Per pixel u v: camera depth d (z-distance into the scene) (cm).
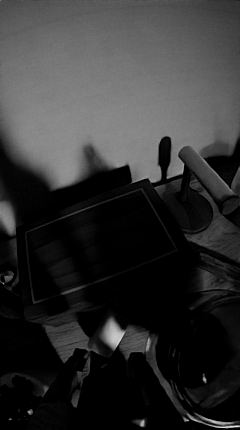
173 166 46.9
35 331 31.9
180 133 39.0
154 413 7.8
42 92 23.9
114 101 29.2
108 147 36.7
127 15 17.9
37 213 44.2
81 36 19.0
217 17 19.2
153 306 32.6
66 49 19.9
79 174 39.7
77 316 29.4
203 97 32.7
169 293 33.5
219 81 30.1
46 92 24.2
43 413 6.9
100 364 27.9
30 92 23.2
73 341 30.5
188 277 34.5
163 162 44.8
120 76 25.8
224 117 38.2
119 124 33.3
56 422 6.4
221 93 32.6
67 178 39.4
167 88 29.6
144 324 31.0
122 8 16.9
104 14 17.1
